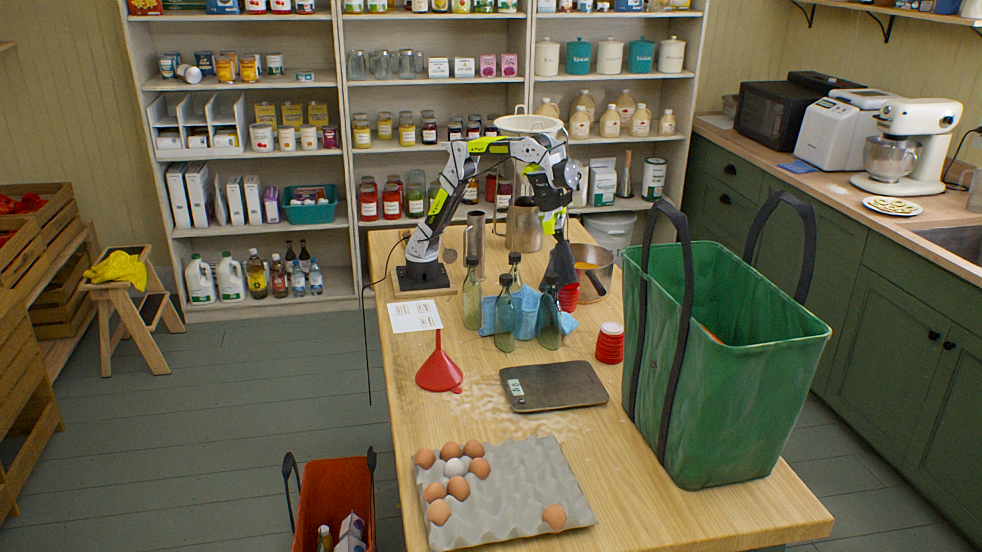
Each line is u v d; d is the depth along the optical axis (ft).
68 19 10.710
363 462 7.271
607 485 4.310
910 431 8.119
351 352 11.178
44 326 10.712
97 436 9.249
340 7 10.174
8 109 11.084
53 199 10.625
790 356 3.748
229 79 10.394
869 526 7.999
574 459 4.520
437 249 6.618
